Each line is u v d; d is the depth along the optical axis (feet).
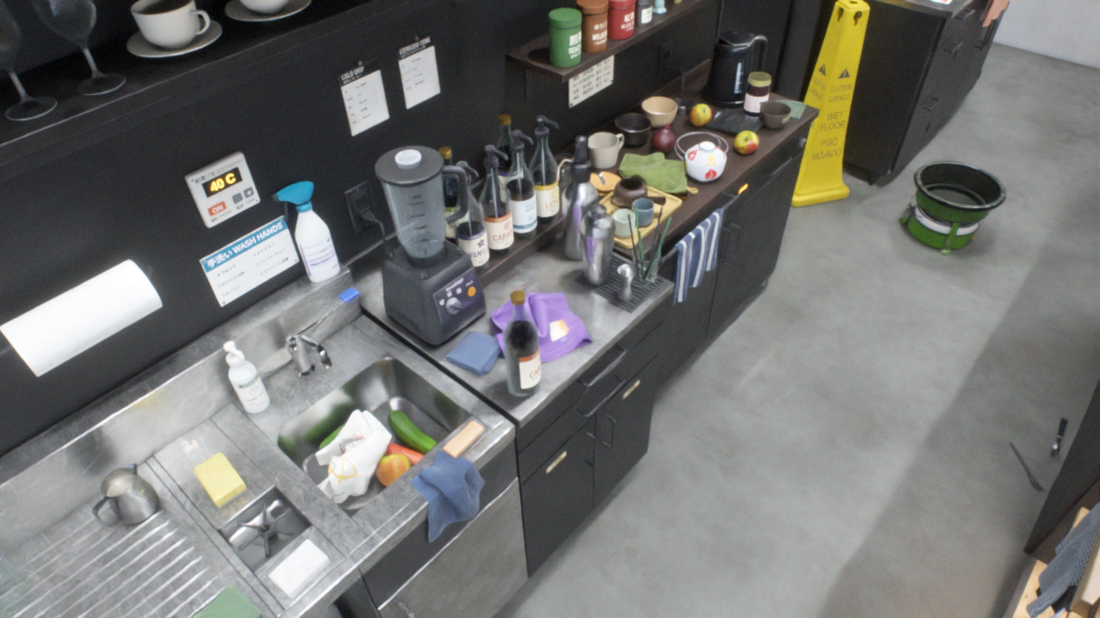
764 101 7.949
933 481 7.830
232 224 4.910
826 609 6.856
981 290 9.998
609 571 7.194
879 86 10.913
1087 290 9.940
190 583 4.313
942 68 10.958
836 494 7.750
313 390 5.372
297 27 3.898
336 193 5.468
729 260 8.358
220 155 4.616
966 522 7.466
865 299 9.930
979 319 9.591
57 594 4.283
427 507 4.684
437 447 4.970
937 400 8.630
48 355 3.898
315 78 4.885
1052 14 14.736
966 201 10.678
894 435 8.282
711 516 7.603
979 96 13.971
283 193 4.963
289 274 5.478
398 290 5.543
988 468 7.927
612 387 6.290
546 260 6.390
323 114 5.063
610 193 7.018
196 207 4.653
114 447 4.728
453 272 5.440
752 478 7.923
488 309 5.955
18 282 4.037
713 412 8.595
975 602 6.860
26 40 3.555
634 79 7.851
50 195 3.960
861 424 8.407
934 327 9.508
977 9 10.965
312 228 5.208
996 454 8.055
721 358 9.215
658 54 7.988
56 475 4.499
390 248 6.103
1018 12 15.121
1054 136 12.851
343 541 4.476
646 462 8.112
